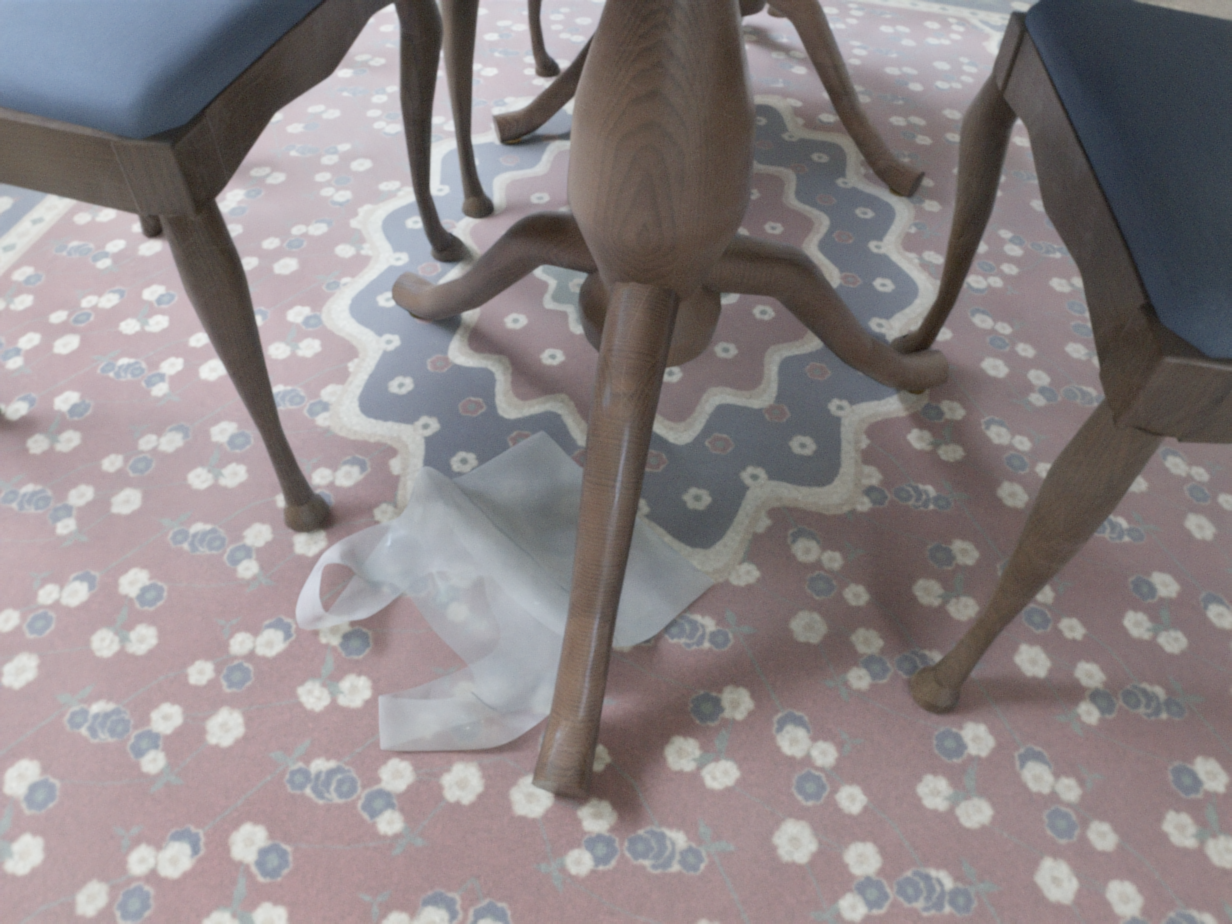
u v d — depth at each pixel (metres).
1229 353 0.437
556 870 0.666
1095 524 0.536
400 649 0.791
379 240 1.198
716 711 0.761
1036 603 0.840
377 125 1.410
